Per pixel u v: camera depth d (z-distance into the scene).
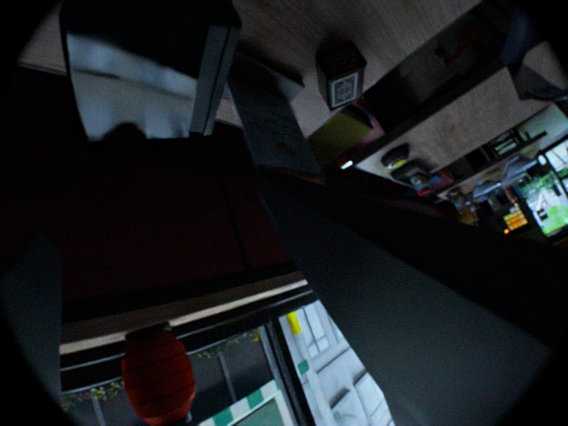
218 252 0.711
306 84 0.364
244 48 0.279
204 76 0.184
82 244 0.483
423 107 0.653
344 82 0.324
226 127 0.796
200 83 0.189
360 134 1.026
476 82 0.524
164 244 0.612
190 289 0.642
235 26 0.156
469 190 1.996
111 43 0.135
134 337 0.411
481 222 4.471
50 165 0.499
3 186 0.413
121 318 0.379
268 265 0.826
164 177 0.702
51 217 0.461
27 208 0.434
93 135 0.188
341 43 0.317
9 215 0.404
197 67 0.171
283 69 0.326
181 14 0.138
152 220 0.619
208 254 0.686
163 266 0.585
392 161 0.693
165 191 0.683
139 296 0.549
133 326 0.386
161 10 0.133
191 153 0.856
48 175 0.488
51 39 0.189
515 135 3.009
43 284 0.050
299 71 0.338
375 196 2.045
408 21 0.315
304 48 0.306
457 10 0.317
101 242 0.511
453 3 0.304
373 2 0.275
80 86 0.149
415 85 1.697
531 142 1.301
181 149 0.819
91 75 0.146
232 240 0.766
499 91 0.584
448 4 0.304
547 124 3.919
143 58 0.151
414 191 2.350
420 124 0.607
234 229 0.806
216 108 0.213
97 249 0.500
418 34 0.341
